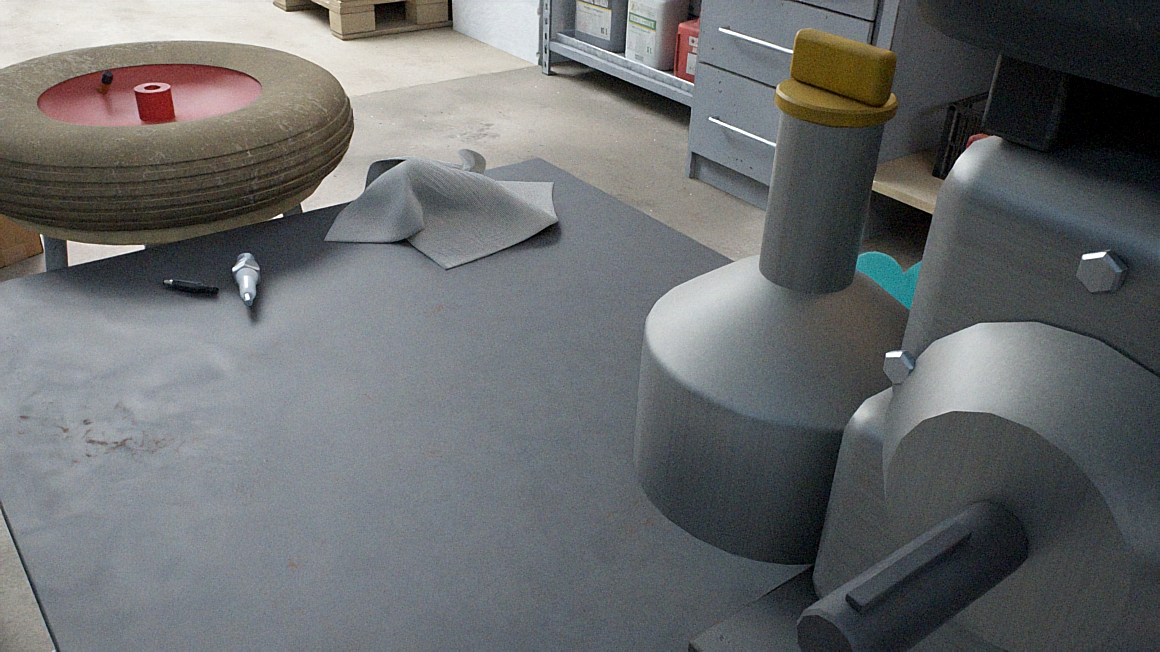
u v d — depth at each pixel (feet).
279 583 1.765
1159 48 0.605
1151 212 0.738
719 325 1.211
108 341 2.432
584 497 1.999
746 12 7.812
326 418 2.195
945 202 0.861
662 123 10.242
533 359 2.437
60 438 2.097
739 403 1.151
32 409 2.181
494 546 1.868
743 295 1.221
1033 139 0.805
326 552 1.837
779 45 7.642
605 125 10.119
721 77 8.228
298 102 3.149
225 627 1.674
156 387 2.272
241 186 2.927
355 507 1.946
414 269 2.824
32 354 2.370
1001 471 0.795
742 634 1.169
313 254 2.880
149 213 2.839
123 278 2.711
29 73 3.296
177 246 2.890
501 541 1.880
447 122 10.009
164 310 2.572
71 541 1.835
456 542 1.873
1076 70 0.665
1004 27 0.688
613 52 10.984
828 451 1.145
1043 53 0.676
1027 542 0.790
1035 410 0.768
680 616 1.735
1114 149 0.820
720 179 8.724
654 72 10.187
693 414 1.193
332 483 2.006
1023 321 0.822
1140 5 0.603
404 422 2.193
